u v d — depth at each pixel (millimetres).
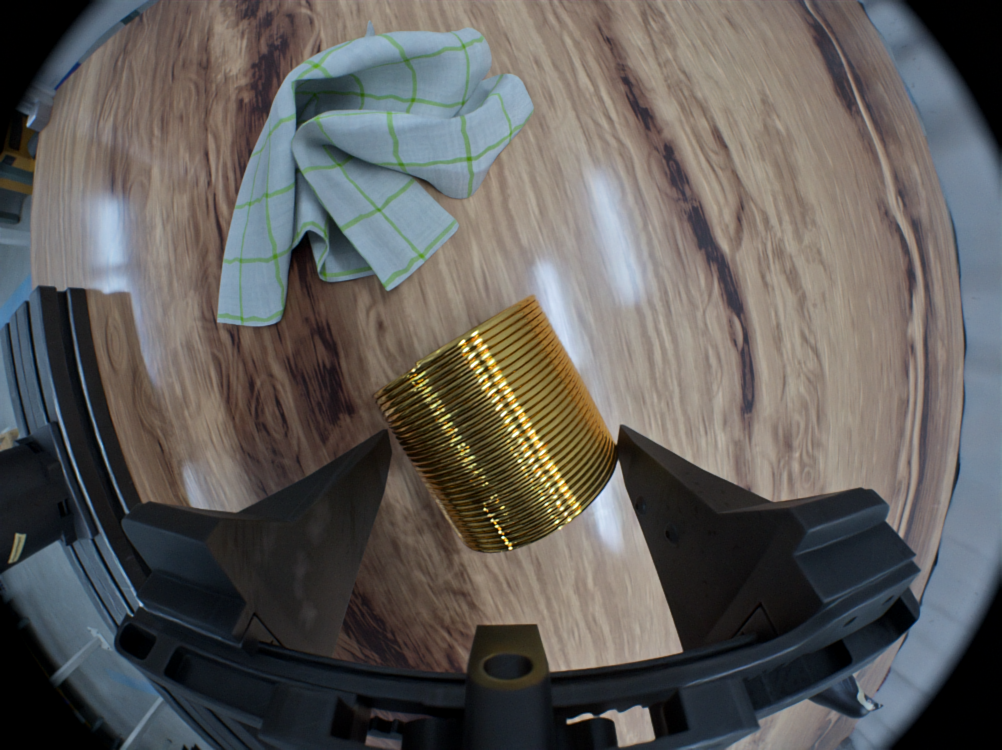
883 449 184
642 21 145
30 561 1017
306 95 131
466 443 98
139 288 146
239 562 51
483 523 103
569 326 161
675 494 85
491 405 97
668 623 184
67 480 109
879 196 163
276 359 156
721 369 167
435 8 139
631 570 177
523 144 151
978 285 155
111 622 126
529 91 148
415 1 138
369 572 169
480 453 98
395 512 166
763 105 153
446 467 102
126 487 149
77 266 140
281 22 133
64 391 118
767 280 164
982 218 134
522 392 99
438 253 155
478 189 153
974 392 178
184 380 154
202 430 157
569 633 180
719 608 63
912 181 163
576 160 153
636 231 158
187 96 134
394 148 120
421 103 136
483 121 124
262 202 125
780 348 168
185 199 143
